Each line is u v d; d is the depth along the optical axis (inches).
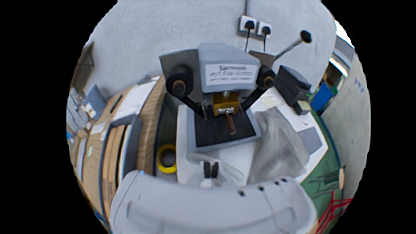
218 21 10.63
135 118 6.65
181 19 8.70
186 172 9.29
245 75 6.18
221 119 12.27
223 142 10.37
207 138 10.59
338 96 27.33
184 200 2.03
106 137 4.90
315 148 10.49
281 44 14.72
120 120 6.61
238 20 10.62
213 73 5.64
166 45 12.11
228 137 10.76
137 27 5.63
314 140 11.55
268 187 2.54
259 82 7.54
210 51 6.11
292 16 6.41
